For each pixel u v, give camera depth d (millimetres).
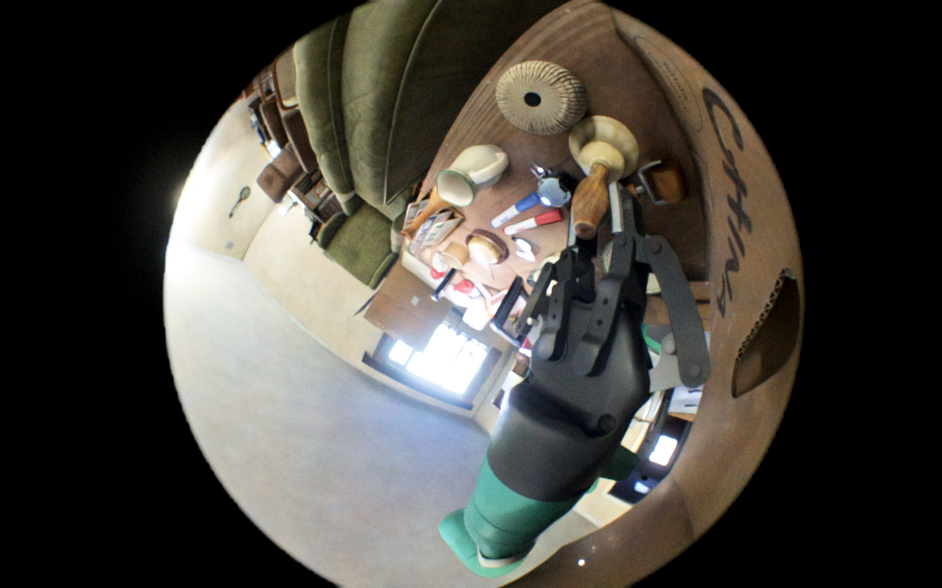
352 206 1157
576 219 80
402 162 311
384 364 2832
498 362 4172
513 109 89
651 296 253
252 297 1184
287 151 570
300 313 2105
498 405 3167
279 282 1825
